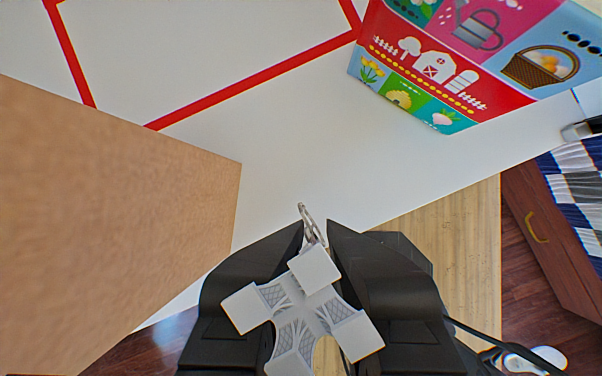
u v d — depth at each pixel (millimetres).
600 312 963
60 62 366
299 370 54
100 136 121
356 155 340
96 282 124
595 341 1159
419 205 334
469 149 333
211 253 275
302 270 52
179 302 346
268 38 351
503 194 1165
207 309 68
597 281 914
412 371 55
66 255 107
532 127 330
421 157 336
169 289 194
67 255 108
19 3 372
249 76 351
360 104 342
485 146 332
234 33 354
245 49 352
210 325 66
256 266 79
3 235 85
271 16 352
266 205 344
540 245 1095
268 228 343
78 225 112
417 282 67
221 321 67
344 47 345
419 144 336
